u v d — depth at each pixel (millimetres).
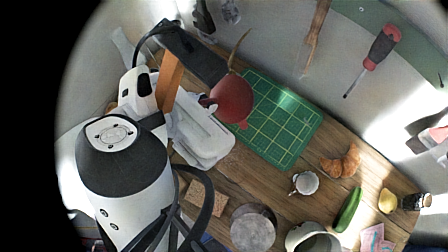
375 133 555
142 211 111
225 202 497
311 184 529
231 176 545
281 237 505
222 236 494
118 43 461
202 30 525
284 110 610
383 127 506
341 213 500
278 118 601
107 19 349
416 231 963
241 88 425
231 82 424
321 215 530
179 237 161
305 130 596
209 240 975
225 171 548
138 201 107
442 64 207
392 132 493
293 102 620
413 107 369
